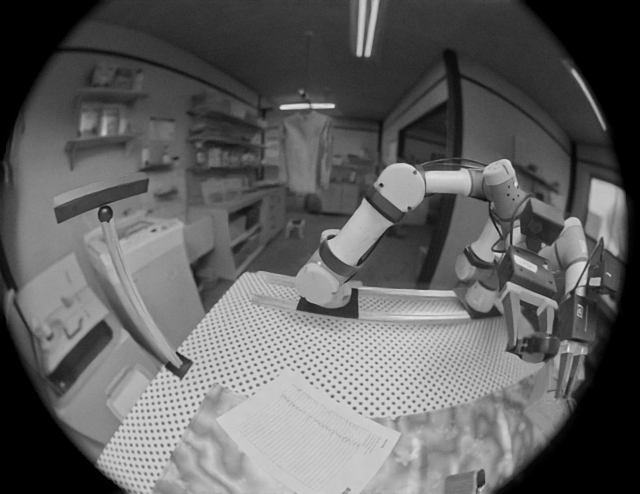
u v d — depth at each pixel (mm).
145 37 396
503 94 700
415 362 342
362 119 4023
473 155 1070
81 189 100
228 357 351
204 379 279
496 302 483
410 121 2046
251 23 763
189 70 1086
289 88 2396
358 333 453
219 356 348
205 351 351
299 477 108
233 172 2465
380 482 82
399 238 3357
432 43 740
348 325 483
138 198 1048
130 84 579
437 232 1410
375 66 1472
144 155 955
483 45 407
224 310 501
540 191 891
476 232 1295
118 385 282
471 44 488
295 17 744
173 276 883
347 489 79
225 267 1872
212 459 110
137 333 645
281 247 2779
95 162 567
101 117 440
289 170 1543
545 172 783
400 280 2043
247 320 477
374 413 235
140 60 521
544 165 762
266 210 2529
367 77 1801
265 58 1419
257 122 2439
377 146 4217
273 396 275
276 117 4367
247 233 2138
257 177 3084
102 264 450
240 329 442
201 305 1151
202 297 1524
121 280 179
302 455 154
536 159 796
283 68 1705
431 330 434
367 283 1997
